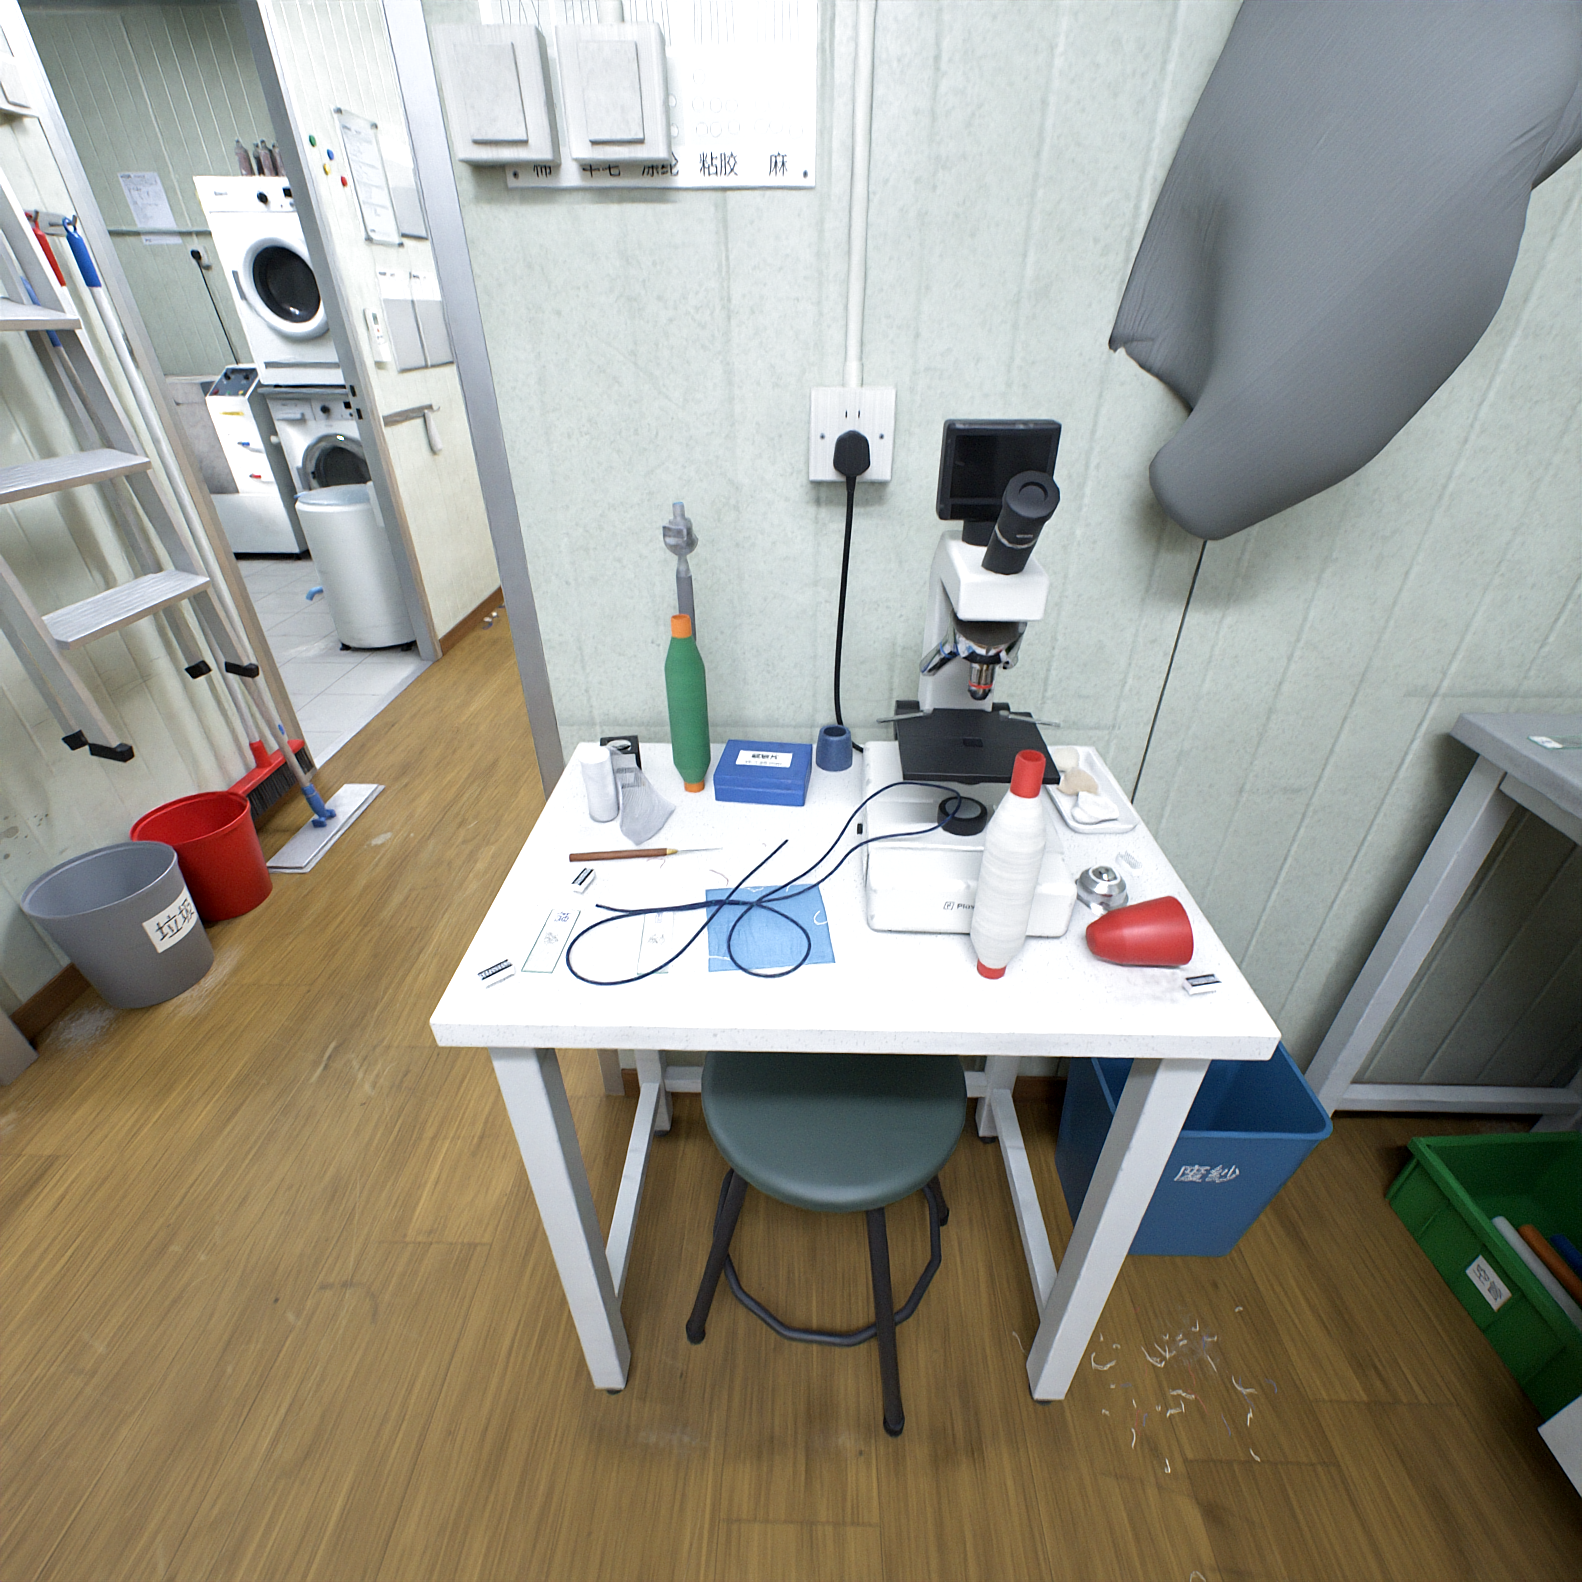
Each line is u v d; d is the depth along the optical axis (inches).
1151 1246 44.86
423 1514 35.97
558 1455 37.77
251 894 71.51
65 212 61.79
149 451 69.66
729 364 30.55
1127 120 26.38
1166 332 29.25
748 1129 32.62
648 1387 40.12
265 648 84.55
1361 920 45.06
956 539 24.60
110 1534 35.47
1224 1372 40.66
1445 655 36.32
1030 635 36.22
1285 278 23.30
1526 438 31.35
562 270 29.00
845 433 30.11
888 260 28.61
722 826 31.71
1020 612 21.75
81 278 63.14
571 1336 42.12
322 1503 36.32
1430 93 19.99
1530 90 19.09
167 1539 35.31
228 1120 53.43
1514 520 33.04
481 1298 43.75
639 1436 38.39
